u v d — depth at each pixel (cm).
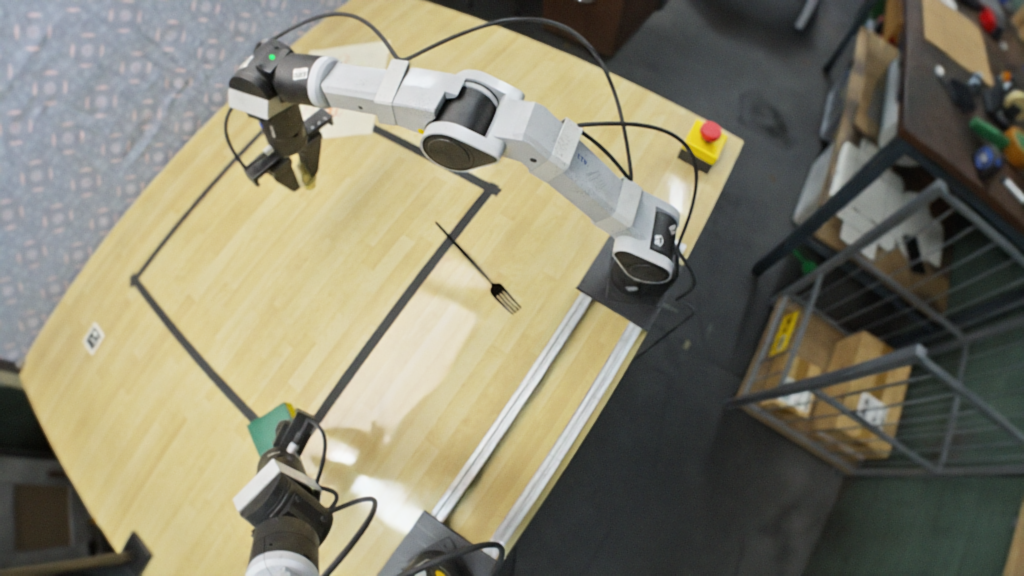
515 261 70.0
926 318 112.6
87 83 54.7
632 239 49.9
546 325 65.9
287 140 50.4
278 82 40.0
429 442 59.3
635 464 131.0
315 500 35.2
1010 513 56.4
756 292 153.0
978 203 73.4
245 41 81.3
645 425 135.8
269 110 42.4
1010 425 52.5
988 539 58.3
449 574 45.3
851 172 131.8
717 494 126.1
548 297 67.6
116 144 66.3
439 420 60.5
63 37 46.3
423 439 59.5
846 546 102.8
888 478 103.8
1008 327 79.7
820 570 106.0
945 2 101.9
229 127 83.2
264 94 40.4
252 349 64.3
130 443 57.1
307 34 94.6
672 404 138.2
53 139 53.3
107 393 60.3
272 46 40.4
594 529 123.3
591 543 121.5
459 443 59.3
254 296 67.9
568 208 73.7
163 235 72.9
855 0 238.8
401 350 64.5
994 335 85.1
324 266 69.9
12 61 40.0
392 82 39.5
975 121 72.4
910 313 114.9
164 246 71.9
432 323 66.1
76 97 54.0
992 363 84.4
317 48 92.0
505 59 88.3
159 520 52.5
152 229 73.5
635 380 141.6
